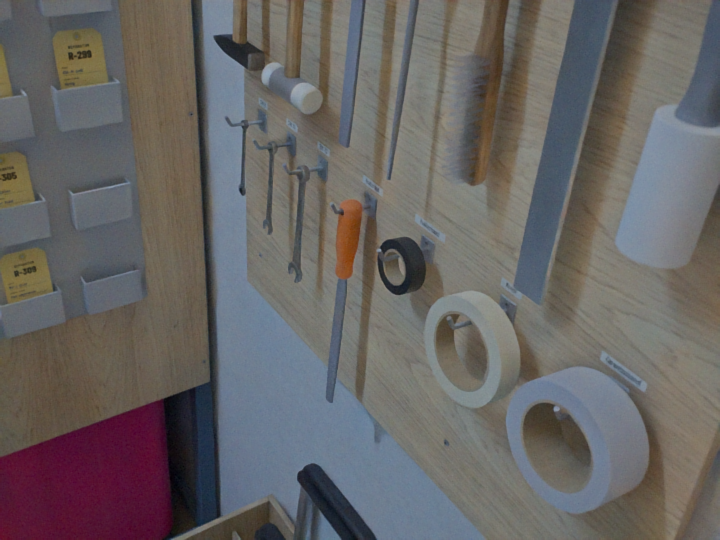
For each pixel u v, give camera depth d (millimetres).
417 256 880
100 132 1323
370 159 965
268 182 1133
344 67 960
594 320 730
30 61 1212
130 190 1372
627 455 679
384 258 881
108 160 1354
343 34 944
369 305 1057
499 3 677
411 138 886
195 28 1369
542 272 716
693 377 657
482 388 799
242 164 1189
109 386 1589
